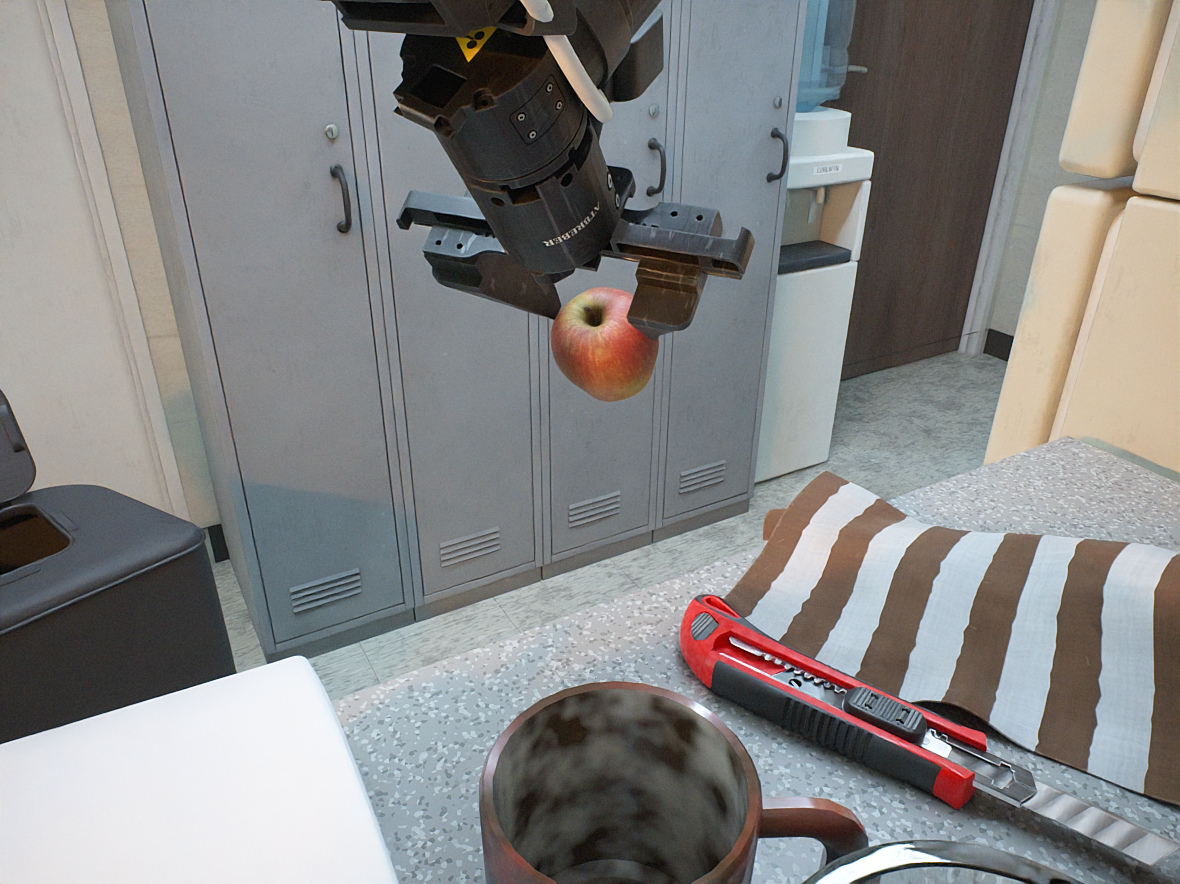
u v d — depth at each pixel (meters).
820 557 0.500
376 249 1.476
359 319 1.507
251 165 1.322
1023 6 2.728
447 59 0.298
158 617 1.044
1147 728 0.377
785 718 0.389
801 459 2.421
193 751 0.145
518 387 1.731
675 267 0.385
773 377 2.230
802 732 0.387
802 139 1.996
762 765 0.374
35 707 0.964
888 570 0.469
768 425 2.295
